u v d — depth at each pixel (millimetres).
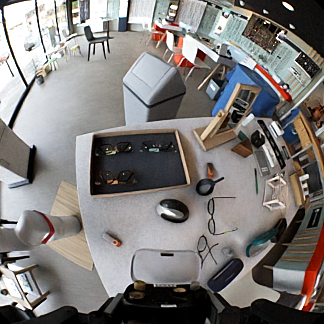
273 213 468
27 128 1097
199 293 53
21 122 1100
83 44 2424
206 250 363
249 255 344
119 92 1595
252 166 551
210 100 1905
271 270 918
